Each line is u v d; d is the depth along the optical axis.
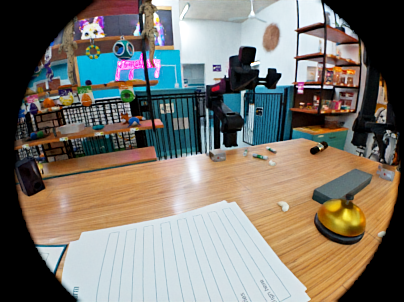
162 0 3.247
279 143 0.732
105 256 0.230
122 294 0.179
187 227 0.287
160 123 1.614
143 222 0.301
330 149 0.636
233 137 0.690
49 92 1.139
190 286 0.192
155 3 3.226
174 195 0.389
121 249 0.244
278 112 2.830
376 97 0.536
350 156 0.560
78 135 1.325
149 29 1.207
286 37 3.599
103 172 0.521
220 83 0.679
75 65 3.110
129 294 0.180
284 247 0.243
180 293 0.183
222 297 0.178
